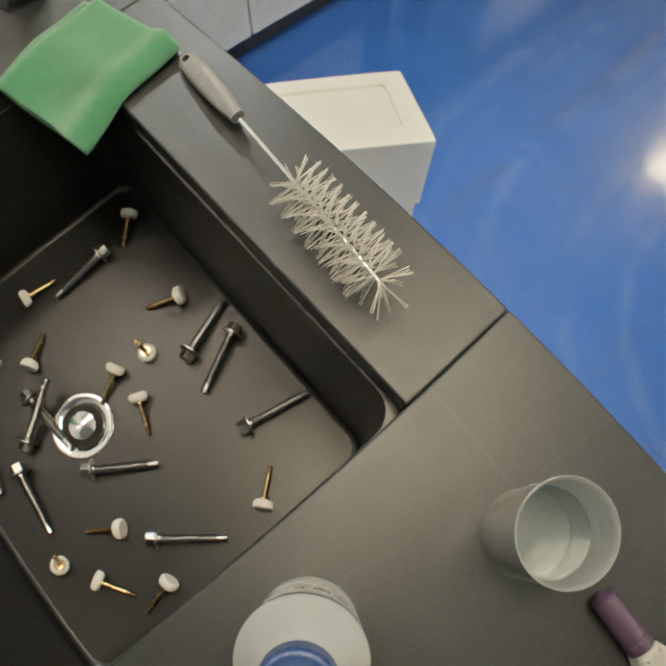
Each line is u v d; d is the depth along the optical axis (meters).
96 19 0.556
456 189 1.488
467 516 0.408
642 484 0.415
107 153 0.719
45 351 0.710
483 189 1.489
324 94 0.915
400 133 0.818
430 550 0.400
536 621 0.382
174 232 0.760
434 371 0.444
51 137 0.638
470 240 1.438
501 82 1.618
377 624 0.383
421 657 0.375
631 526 0.404
